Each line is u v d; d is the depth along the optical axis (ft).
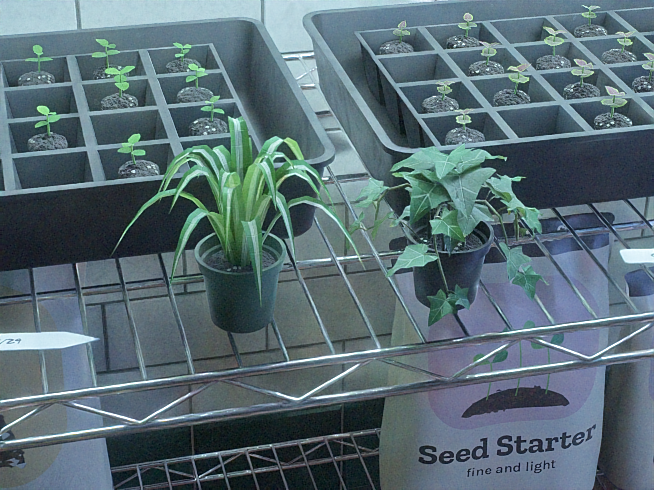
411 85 3.103
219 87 3.165
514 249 2.431
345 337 4.364
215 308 2.493
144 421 2.421
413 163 2.492
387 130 3.258
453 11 3.478
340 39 3.432
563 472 3.917
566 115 2.986
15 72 3.207
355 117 3.055
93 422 3.472
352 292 2.640
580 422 3.857
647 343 3.881
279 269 2.466
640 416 3.978
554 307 3.713
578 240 2.828
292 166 2.425
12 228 2.616
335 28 3.418
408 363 3.704
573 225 3.749
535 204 2.904
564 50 3.346
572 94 3.105
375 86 3.347
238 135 2.443
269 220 2.756
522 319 3.689
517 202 2.455
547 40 3.257
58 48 3.267
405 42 3.417
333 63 3.116
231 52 3.375
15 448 2.374
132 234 2.694
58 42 3.262
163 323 4.168
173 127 2.897
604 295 3.774
